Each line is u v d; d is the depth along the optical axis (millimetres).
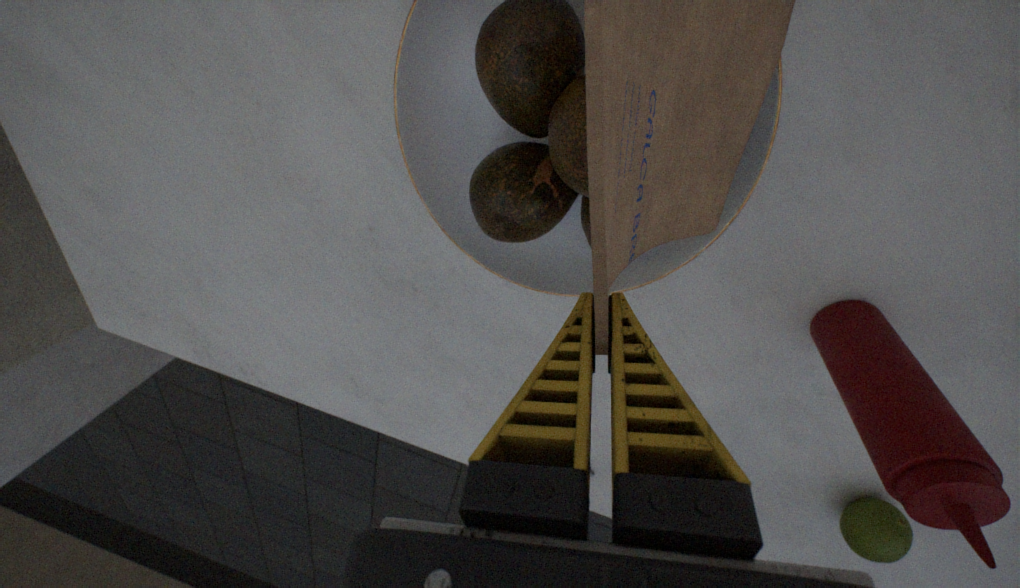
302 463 2274
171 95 432
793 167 330
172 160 476
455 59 328
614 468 104
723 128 250
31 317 1029
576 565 87
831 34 283
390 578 90
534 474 105
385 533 98
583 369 127
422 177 355
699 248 321
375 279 497
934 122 294
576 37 261
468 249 375
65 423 1199
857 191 328
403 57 301
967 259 335
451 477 1990
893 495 273
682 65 207
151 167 489
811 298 382
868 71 289
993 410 397
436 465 1967
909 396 282
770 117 268
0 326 975
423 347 538
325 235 480
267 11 364
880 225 337
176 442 2511
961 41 270
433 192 364
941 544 502
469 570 89
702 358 445
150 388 2239
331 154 423
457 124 358
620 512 96
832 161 322
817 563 575
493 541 93
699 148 246
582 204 325
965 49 271
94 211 552
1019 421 396
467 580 88
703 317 419
